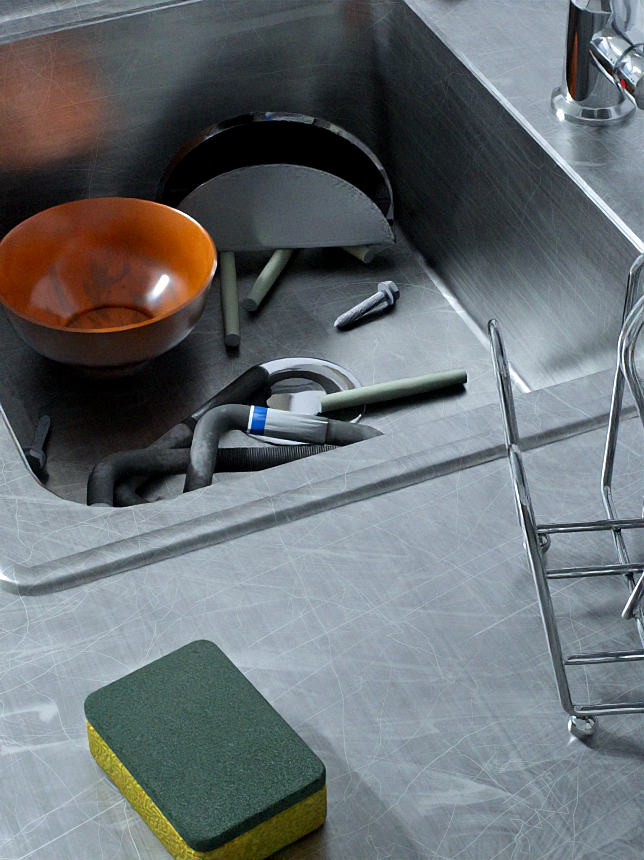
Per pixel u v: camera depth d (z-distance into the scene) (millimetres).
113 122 1369
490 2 1331
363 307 1346
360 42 1395
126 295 1356
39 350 1274
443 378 1285
